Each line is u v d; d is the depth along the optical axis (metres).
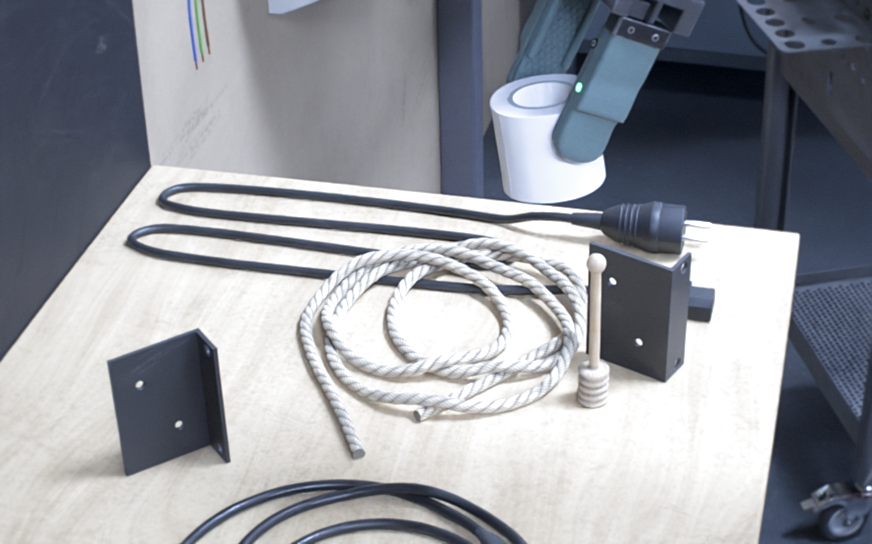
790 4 1.941
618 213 1.248
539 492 1.030
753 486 1.028
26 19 1.137
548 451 1.063
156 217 1.318
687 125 3.135
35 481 1.046
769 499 2.233
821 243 2.775
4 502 1.029
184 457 1.066
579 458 1.057
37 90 1.169
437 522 1.009
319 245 1.267
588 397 1.096
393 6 2.386
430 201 1.329
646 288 1.093
